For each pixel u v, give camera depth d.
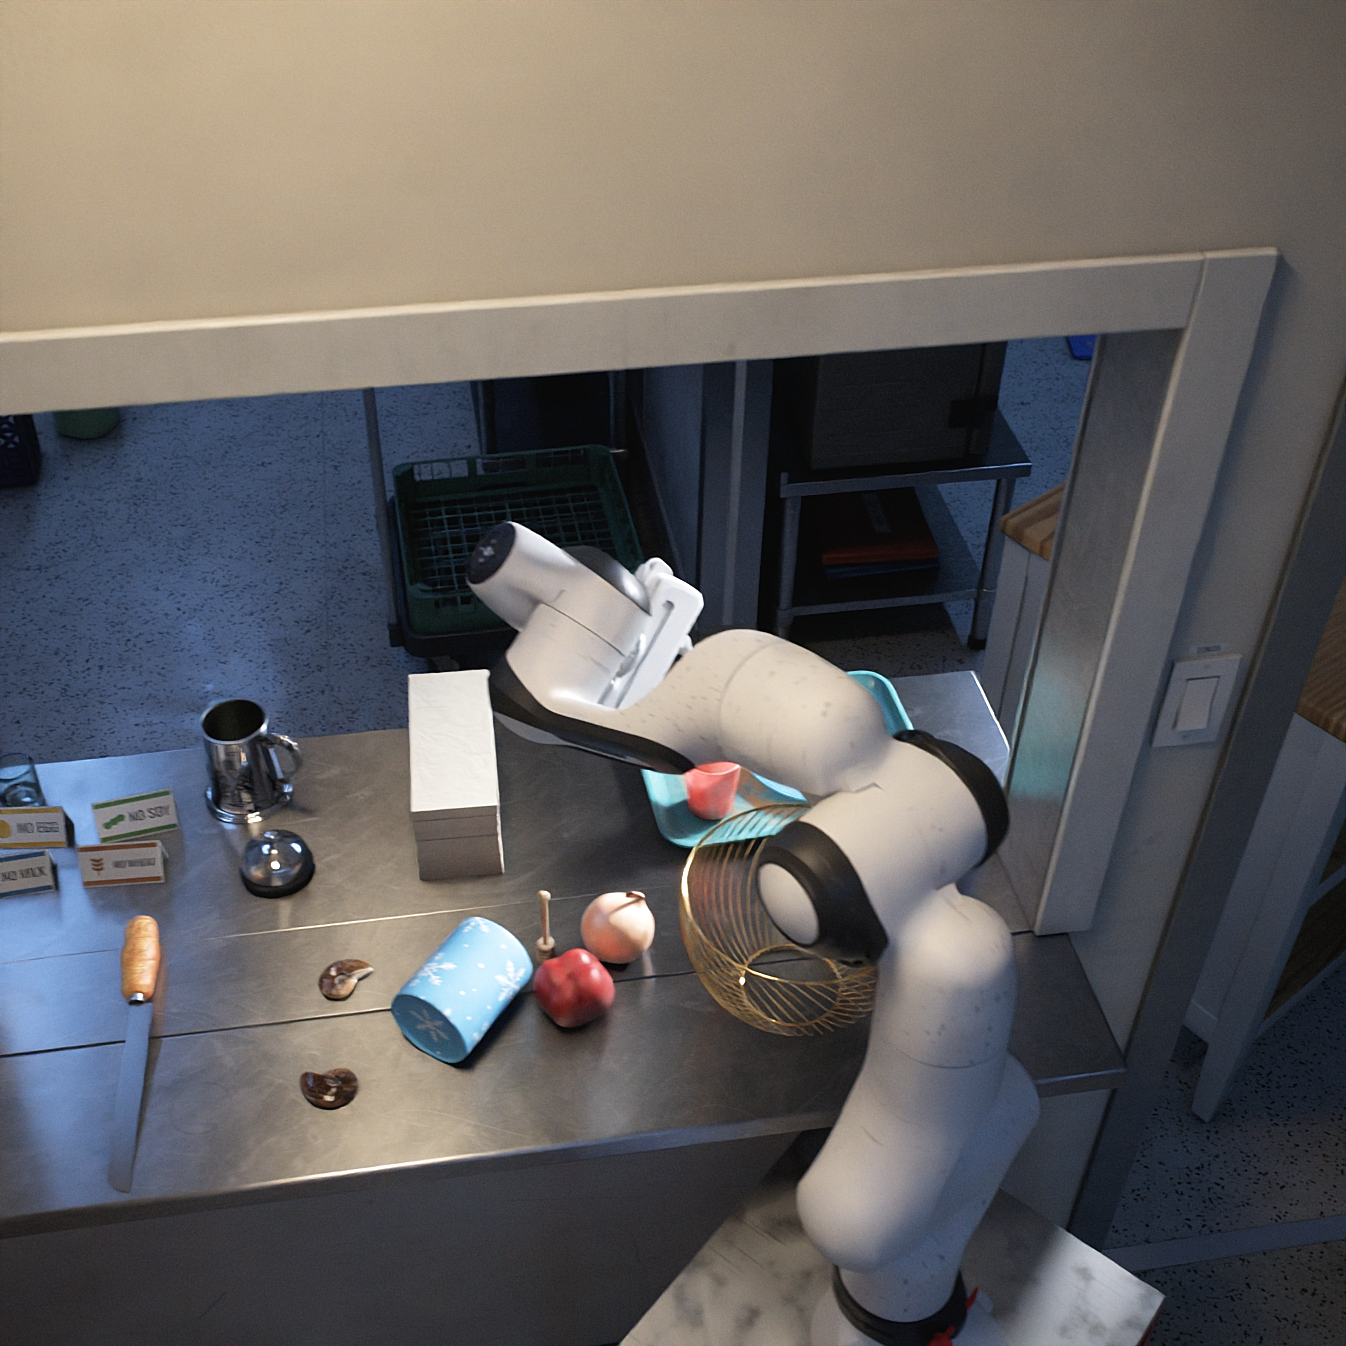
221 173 1.171
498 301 1.261
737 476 3.229
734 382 3.087
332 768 2.070
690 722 1.360
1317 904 2.785
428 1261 2.139
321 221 1.206
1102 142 1.265
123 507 4.043
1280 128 1.282
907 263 1.306
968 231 1.296
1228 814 1.793
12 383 1.234
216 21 1.104
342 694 3.538
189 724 3.462
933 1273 1.494
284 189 1.186
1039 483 4.165
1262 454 1.490
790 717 1.278
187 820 1.999
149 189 1.170
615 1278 2.242
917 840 1.257
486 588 1.553
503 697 1.511
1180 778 1.760
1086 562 1.625
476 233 1.231
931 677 2.213
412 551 3.641
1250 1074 2.831
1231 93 1.256
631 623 1.528
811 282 1.290
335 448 4.249
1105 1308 1.703
